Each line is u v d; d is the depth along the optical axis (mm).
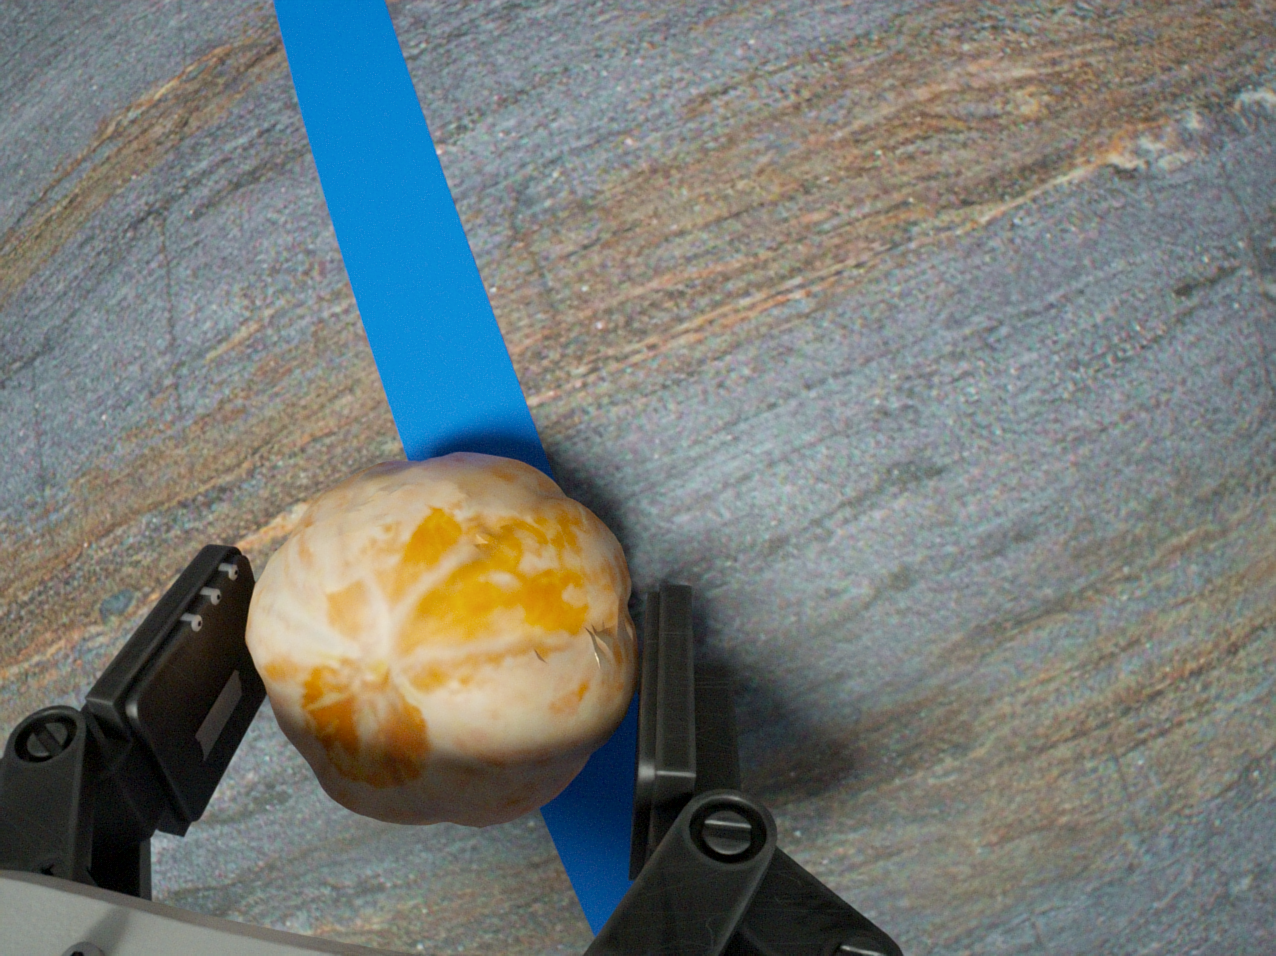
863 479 154
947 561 151
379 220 168
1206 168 148
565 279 163
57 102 184
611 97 164
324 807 164
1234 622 143
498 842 159
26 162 184
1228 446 145
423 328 166
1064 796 146
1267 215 146
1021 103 154
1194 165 148
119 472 174
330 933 162
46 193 182
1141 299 149
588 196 163
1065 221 152
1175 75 150
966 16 156
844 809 151
